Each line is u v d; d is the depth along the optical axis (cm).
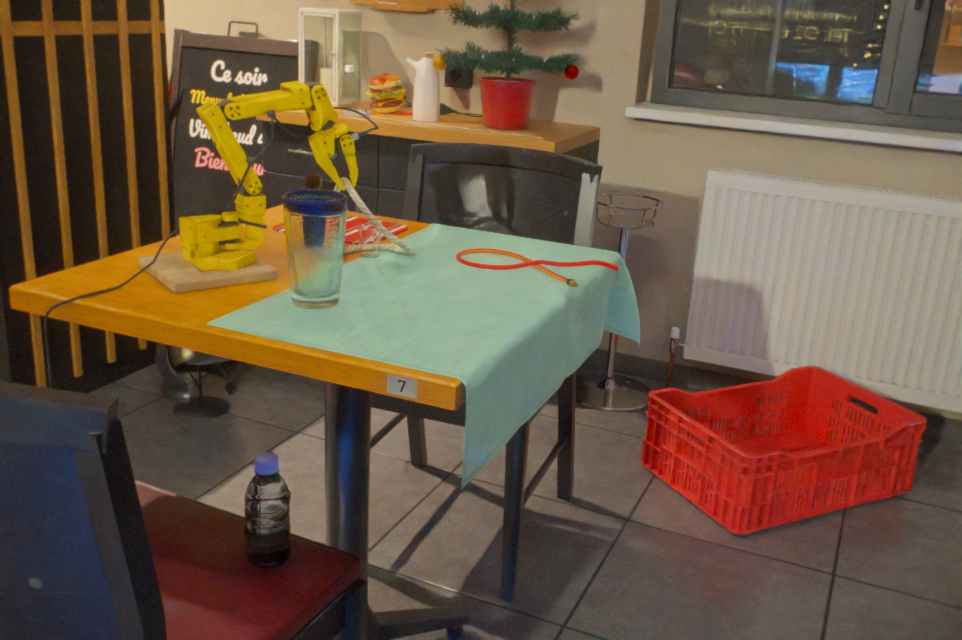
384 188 293.9
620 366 319.1
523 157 216.2
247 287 141.5
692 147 290.9
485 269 157.3
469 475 118.4
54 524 85.5
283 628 113.3
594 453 262.6
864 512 239.8
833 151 274.9
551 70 272.5
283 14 336.3
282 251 161.3
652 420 251.2
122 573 86.3
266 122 303.8
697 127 288.7
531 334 131.8
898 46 264.0
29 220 247.9
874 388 278.1
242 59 341.8
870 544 225.5
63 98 252.4
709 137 288.0
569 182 211.5
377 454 255.0
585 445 267.0
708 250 287.3
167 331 126.6
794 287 279.8
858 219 267.7
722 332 292.7
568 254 169.3
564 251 171.2
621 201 304.5
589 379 308.6
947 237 259.6
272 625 113.2
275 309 132.5
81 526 85.5
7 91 236.3
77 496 83.9
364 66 328.8
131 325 128.8
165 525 130.2
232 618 113.2
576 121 303.5
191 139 353.9
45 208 253.4
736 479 223.6
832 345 279.8
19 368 254.8
